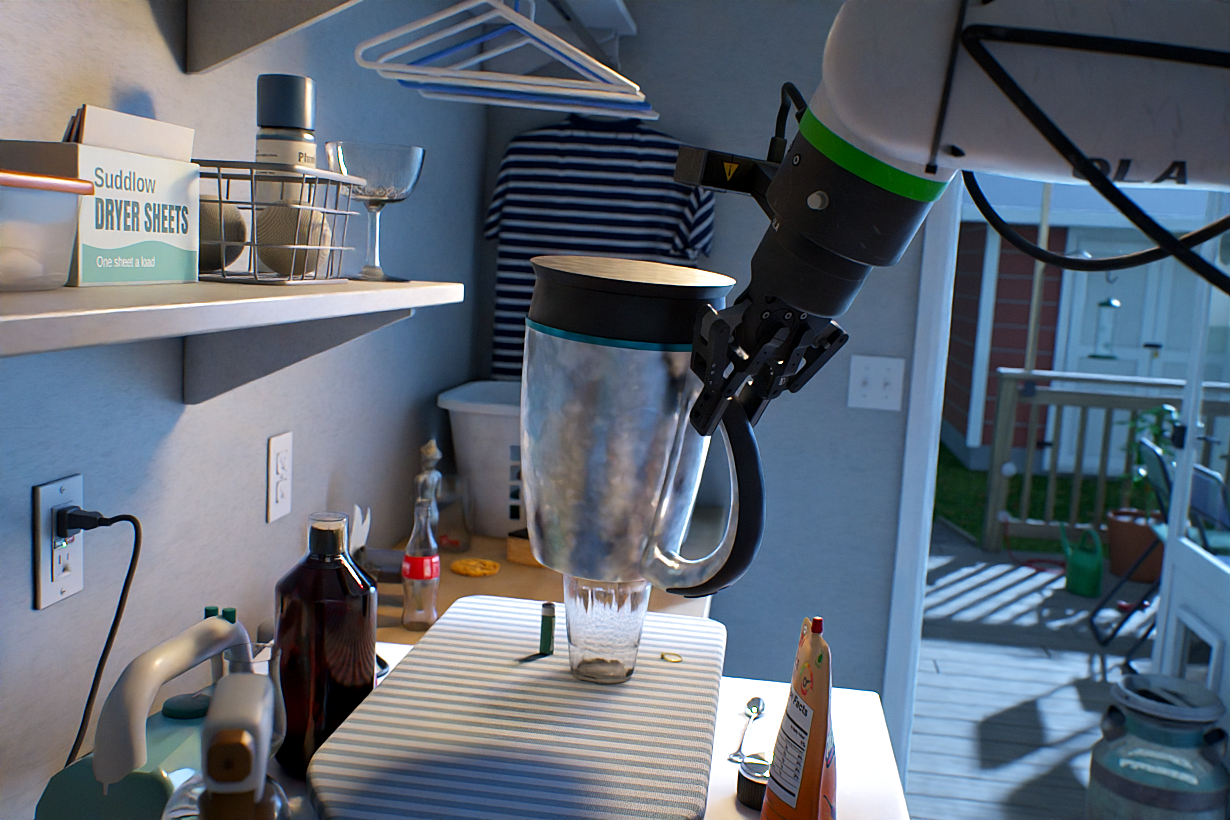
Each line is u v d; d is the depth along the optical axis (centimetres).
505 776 86.8
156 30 119.7
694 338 81.3
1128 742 292.9
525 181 252.6
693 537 231.2
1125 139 55.3
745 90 251.1
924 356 251.6
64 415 108.7
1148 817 284.5
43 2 101.2
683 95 252.9
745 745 114.6
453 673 106.9
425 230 218.0
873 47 56.6
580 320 85.7
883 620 261.3
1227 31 53.6
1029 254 69.3
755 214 254.1
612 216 249.5
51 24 102.5
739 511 85.0
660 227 250.0
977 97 56.1
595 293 85.2
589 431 86.9
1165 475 453.1
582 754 91.4
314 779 84.5
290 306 83.9
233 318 75.1
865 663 263.0
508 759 89.7
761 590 264.0
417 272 214.9
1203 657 463.6
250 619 153.2
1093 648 467.1
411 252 210.5
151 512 125.8
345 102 173.2
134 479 121.9
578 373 86.3
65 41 104.7
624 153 247.6
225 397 141.3
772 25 248.8
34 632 106.6
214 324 72.5
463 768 87.6
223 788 49.1
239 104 139.3
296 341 127.9
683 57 252.0
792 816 87.0
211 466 139.0
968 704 398.6
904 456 256.3
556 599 184.7
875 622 261.6
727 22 249.9
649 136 246.7
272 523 158.0
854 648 262.9
